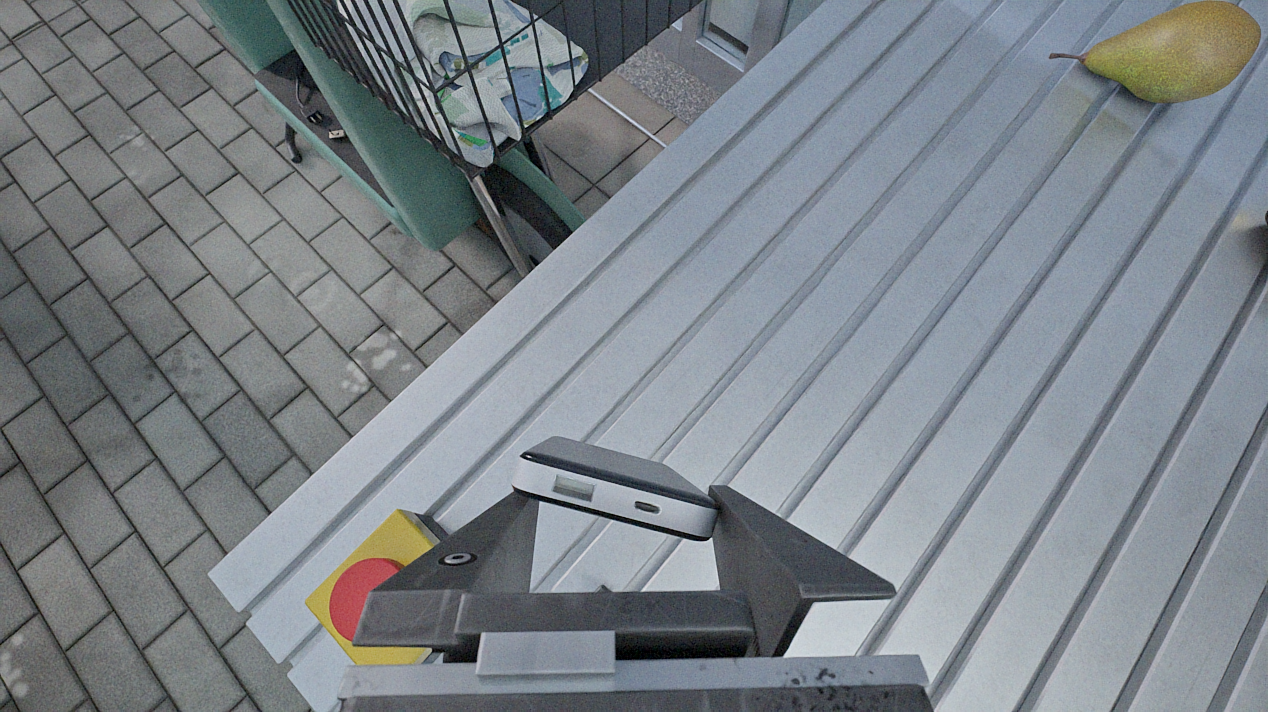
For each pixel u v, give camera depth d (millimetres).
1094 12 514
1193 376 388
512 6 490
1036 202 441
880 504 372
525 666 88
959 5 519
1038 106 477
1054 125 468
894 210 439
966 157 457
